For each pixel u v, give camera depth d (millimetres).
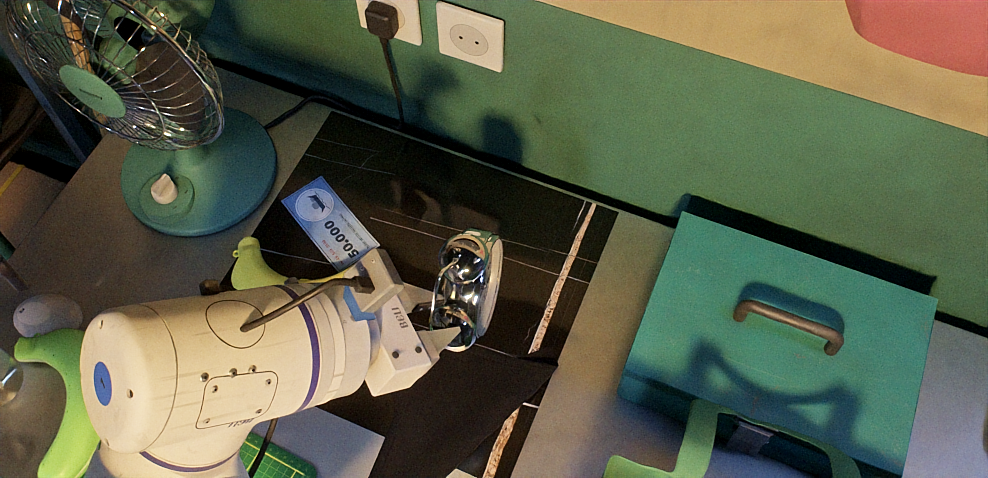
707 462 795
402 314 777
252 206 1213
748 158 1070
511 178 1241
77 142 1772
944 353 1099
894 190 1012
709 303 1041
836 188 1049
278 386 655
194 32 1043
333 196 1231
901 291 1044
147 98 961
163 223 1194
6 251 1424
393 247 1189
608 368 1098
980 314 1127
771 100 978
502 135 1242
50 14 1508
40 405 1088
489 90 1171
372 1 1091
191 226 1194
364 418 1071
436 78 1198
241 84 1336
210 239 1202
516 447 1049
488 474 1034
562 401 1077
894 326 1022
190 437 632
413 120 1305
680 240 1084
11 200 1965
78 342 1079
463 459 1043
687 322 1029
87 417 1033
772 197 1110
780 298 1042
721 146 1072
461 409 1068
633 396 1057
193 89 988
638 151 1145
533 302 1143
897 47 787
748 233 1191
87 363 631
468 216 1211
